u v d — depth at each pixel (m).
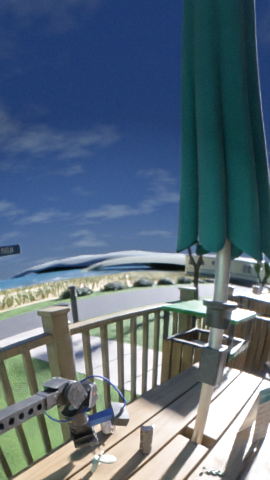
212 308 0.524
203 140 0.227
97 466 0.735
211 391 0.690
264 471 0.676
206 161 0.258
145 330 1.502
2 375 0.968
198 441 0.818
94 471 0.731
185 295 1.649
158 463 0.749
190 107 0.189
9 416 0.457
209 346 0.611
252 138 0.195
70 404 0.640
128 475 0.724
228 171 0.260
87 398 0.663
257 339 2.455
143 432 0.729
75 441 0.713
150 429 0.725
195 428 0.796
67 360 1.140
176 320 1.697
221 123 0.188
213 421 0.892
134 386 1.679
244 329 2.513
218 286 0.496
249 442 0.784
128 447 0.816
